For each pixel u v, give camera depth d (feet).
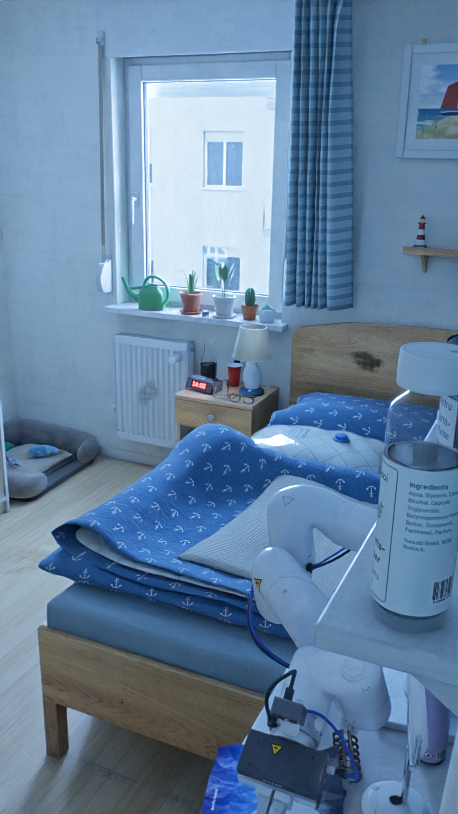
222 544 7.263
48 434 14.512
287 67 11.503
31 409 15.157
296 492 4.501
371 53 10.659
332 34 10.206
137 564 6.923
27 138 13.394
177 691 6.393
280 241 12.336
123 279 13.265
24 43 12.881
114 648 6.625
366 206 11.290
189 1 11.486
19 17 12.780
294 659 3.780
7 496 12.210
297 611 3.939
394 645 1.459
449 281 11.103
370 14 10.521
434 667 1.432
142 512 7.673
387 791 3.758
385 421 10.497
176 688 6.388
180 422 12.293
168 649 6.415
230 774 3.925
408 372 1.361
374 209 11.254
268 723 3.548
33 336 14.607
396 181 11.011
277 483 8.530
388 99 10.738
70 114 12.904
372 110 10.869
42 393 14.920
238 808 3.722
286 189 12.053
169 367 13.146
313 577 6.853
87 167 13.060
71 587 7.033
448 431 1.950
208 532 7.771
